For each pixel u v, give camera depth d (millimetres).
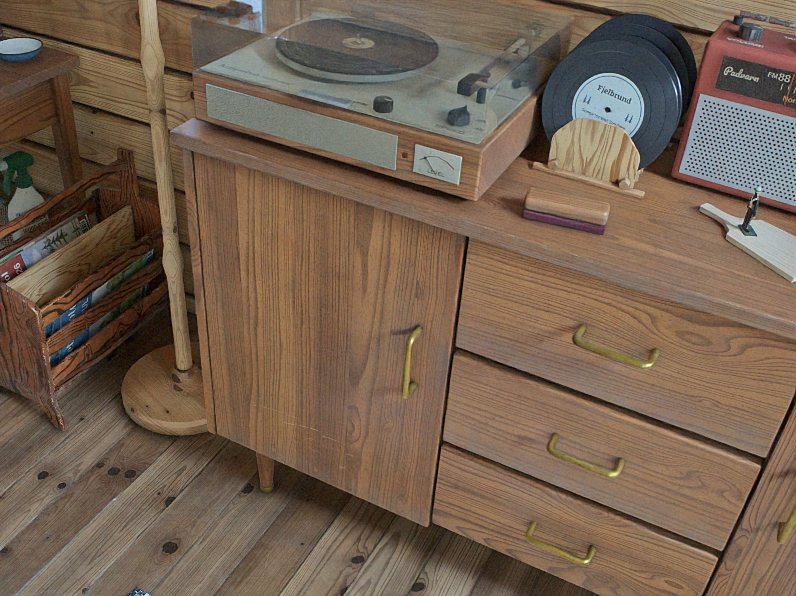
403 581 1465
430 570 1487
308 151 1102
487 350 1113
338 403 1303
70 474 1610
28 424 1710
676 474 1072
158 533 1513
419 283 1108
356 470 1366
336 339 1233
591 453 1120
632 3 1224
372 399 1263
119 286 1738
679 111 1069
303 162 1107
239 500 1587
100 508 1550
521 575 1490
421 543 1533
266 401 1383
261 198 1161
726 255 985
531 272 1019
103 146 1900
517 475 1212
